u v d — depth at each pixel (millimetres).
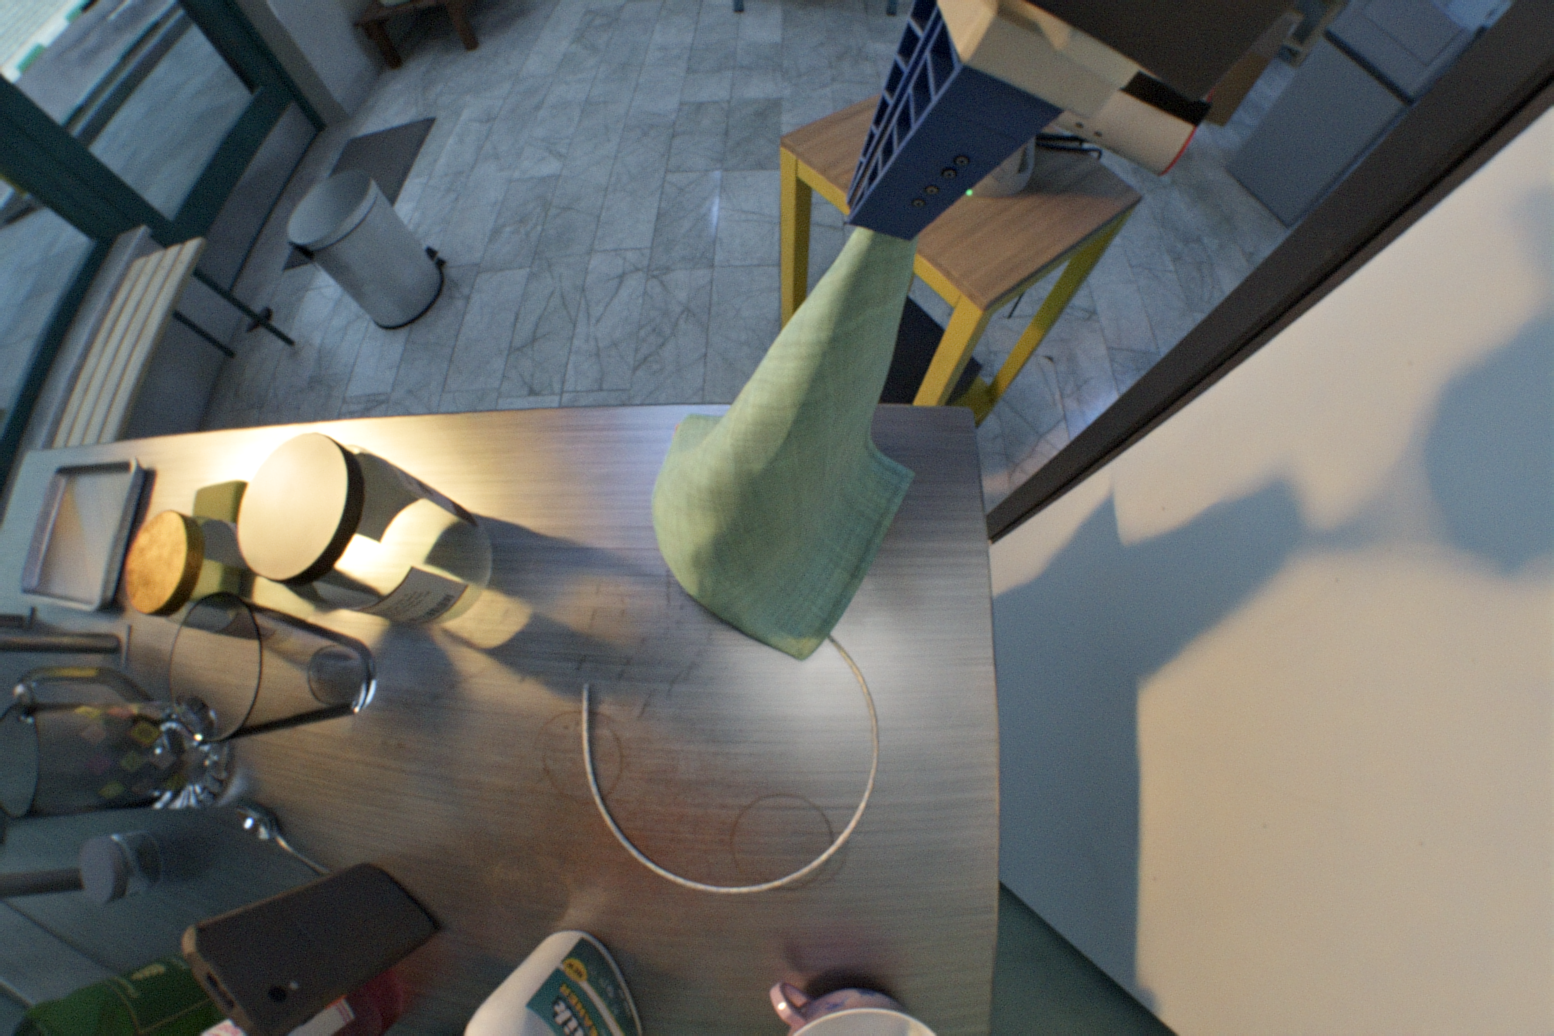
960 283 531
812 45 1734
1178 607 401
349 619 360
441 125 1651
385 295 1240
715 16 1818
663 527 297
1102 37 57
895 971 293
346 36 1563
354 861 307
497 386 1299
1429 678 181
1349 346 231
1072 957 509
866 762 334
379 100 1748
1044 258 538
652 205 1468
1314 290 257
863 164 131
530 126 1614
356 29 1628
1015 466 1226
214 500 365
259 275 1463
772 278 1380
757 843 320
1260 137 1381
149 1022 160
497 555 374
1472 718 155
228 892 292
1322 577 257
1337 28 957
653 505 308
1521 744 130
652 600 365
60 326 860
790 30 1773
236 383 1337
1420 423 190
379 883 292
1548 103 101
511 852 315
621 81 1677
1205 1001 286
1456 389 168
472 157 1577
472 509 384
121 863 255
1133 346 1328
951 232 546
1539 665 127
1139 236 1452
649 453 395
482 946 294
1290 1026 210
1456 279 160
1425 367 184
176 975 193
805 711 344
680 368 1302
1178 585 403
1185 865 347
